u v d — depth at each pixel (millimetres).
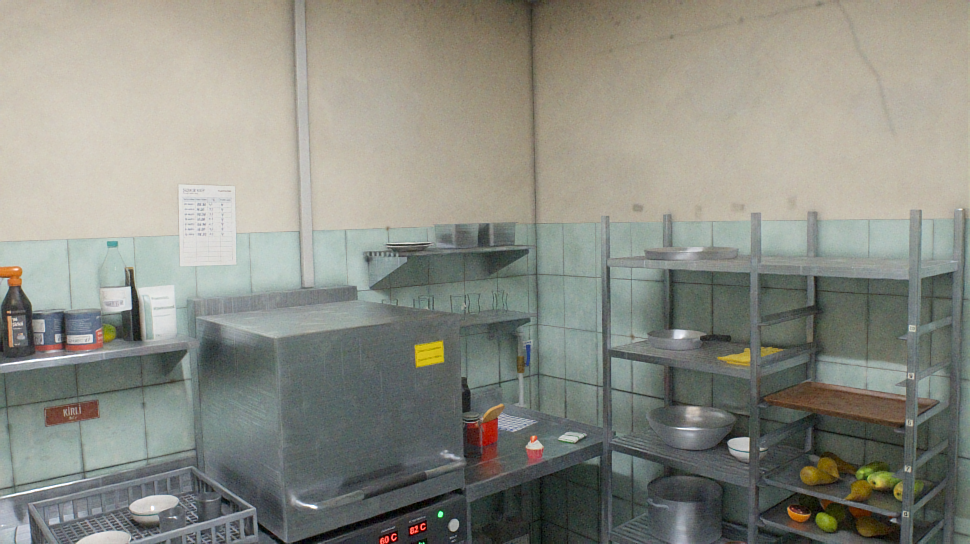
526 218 3532
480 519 3403
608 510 2776
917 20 2228
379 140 2968
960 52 2143
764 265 2237
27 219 2149
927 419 2280
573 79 3332
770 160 2638
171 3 2403
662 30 2951
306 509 1958
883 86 2322
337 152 2843
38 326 2079
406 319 2243
